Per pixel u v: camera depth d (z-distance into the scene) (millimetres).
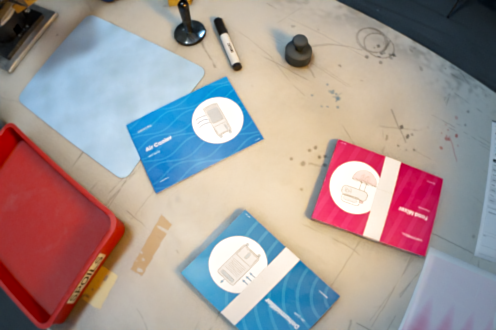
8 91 725
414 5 1857
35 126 694
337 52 738
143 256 612
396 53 739
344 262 607
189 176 653
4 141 635
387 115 692
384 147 671
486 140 675
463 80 721
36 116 701
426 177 632
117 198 644
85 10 793
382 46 745
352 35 753
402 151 668
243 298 573
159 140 674
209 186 651
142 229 627
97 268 589
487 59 1748
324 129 683
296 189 648
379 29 760
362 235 603
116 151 670
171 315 580
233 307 568
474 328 557
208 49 742
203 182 653
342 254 611
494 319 559
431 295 582
